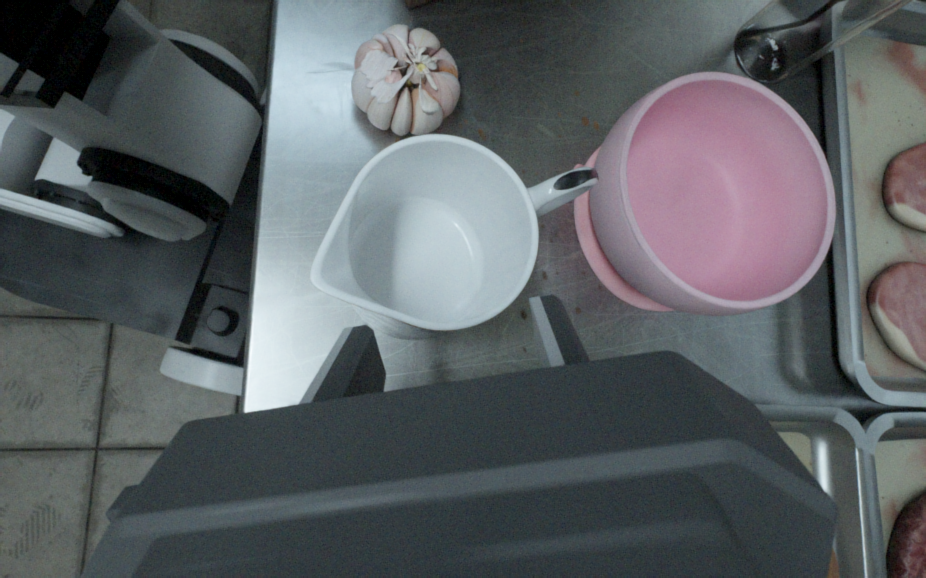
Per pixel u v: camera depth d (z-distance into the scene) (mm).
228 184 533
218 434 90
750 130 292
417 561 63
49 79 368
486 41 305
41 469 963
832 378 320
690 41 334
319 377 126
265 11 1169
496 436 76
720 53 337
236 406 1043
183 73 469
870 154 345
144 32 432
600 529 62
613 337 294
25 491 953
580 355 112
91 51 443
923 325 325
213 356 928
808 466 303
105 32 450
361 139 281
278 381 256
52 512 957
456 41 301
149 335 1030
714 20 340
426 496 71
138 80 435
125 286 879
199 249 910
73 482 970
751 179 303
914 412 302
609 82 317
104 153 468
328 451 80
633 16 328
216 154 509
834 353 322
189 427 94
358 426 84
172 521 75
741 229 306
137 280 884
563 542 61
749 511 70
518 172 297
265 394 254
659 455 68
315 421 88
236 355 858
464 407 84
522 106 303
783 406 285
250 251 905
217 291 866
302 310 263
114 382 1006
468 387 88
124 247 887
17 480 953
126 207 489
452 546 64
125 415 1002
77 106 390
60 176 708
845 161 317
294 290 263
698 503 63
